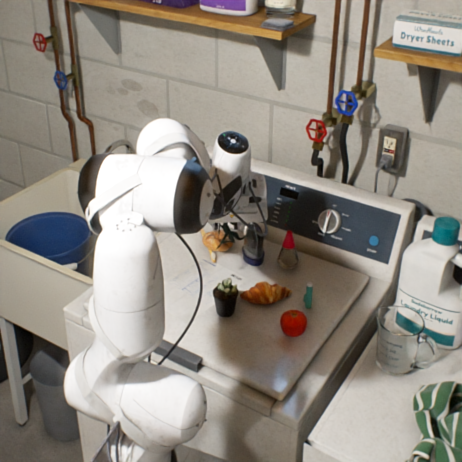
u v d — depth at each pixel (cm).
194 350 153.5
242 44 201.3
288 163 209.5
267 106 205.4
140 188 99.4
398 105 182.0
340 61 186.1
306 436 147.0
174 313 164.8
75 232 234.6
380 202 181.1
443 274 149.8
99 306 100.5
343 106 191.2
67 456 248.7
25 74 260.8
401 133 179.2
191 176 99.4
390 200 182.0
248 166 143.9
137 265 96.5
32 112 267.9
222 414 152.0
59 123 261.6
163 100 227.4
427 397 137.2
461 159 178.5
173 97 224.5
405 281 156.5
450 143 178.5
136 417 106.8
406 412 141.1
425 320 156.6
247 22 176.8
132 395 107.1
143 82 229.1
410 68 176.1
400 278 158.3
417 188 188.9
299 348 154.2
